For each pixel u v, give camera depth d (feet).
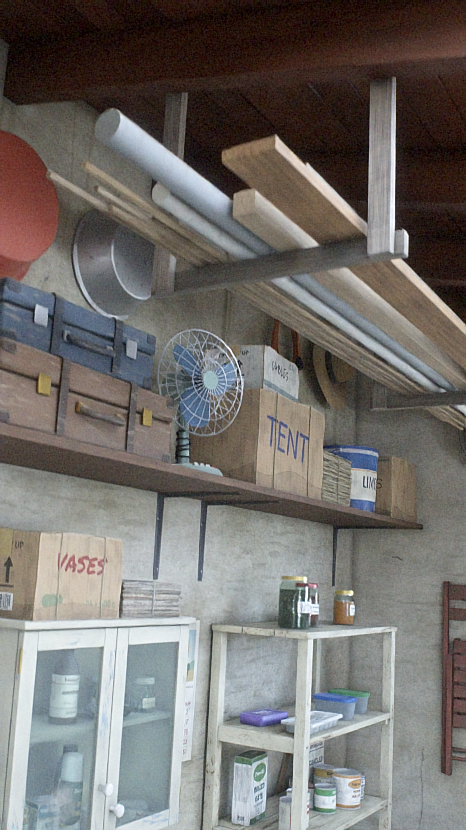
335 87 5.998
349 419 12.209
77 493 7.041
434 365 7.512
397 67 4.660
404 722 11.174
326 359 11.161
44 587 5.599
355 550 12.032
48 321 5.528
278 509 9.281
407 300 5.822
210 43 5.401
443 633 11.051
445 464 11.548
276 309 6.212
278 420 8.114
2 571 5.701
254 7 5.222
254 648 9.471
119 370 6.048
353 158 6.989
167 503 8.159
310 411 8.672
